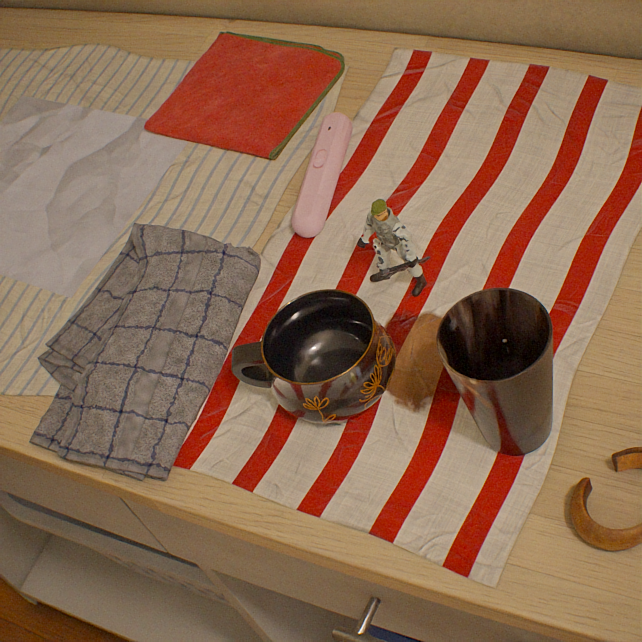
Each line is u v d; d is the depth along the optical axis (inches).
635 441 32.86
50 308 42.78
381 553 33.05
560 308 36.37
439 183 41.05
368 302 38.70
